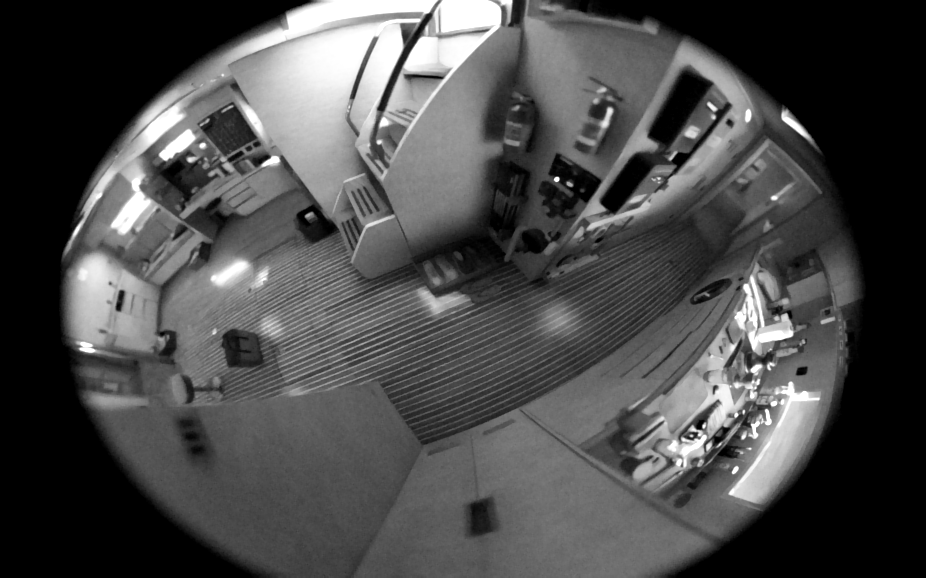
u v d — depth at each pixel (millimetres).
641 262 1789
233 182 1505
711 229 2091
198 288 1707
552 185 849
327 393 796
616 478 312
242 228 2027
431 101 528
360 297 1651
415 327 1568
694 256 1858
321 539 174
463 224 1528
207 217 1851
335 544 181
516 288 1677
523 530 246
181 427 153
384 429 1002
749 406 445
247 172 1523
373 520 365
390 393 1394
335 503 338
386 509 462
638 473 382
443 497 513
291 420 497
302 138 839
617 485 284
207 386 1287
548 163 782
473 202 1321
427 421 1324
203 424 213
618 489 268
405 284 1689
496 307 1622
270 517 149
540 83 434
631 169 540
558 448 614
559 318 1590
